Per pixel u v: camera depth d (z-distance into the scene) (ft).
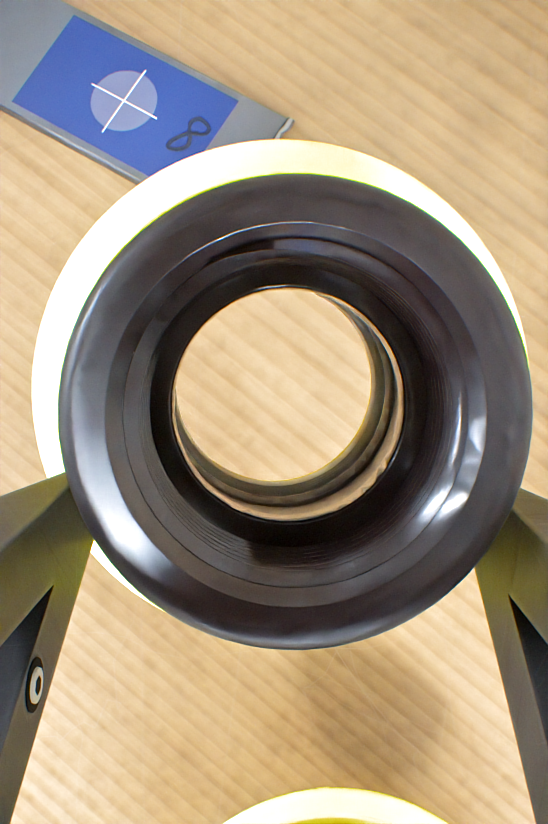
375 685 0.813
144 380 0.394
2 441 0.858
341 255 0.365
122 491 0.375
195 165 0.497
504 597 0.432
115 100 0.876
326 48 0.884
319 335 0.851
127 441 0.381
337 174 0.497
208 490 0.443
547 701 0.396
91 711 0.825
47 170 0.886
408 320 0.400
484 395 0.368
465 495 0.374
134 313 0.364
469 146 0.864
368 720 0.810
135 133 0.871
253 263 0.381
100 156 0.870
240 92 0.883
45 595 0.431
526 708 0.408
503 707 0.804
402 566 0.379
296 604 0.381
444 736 0.805
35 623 0.423
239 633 0.382
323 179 0.357
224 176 0.498
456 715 0.806
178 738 0.818
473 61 0.873
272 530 0.444
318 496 0.563
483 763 0.800
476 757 0.801
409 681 0.812
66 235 0.877
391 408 0.554
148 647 0.829
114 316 0.365
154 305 0.367
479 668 0.809
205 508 0.443
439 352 0.379
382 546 0.385
